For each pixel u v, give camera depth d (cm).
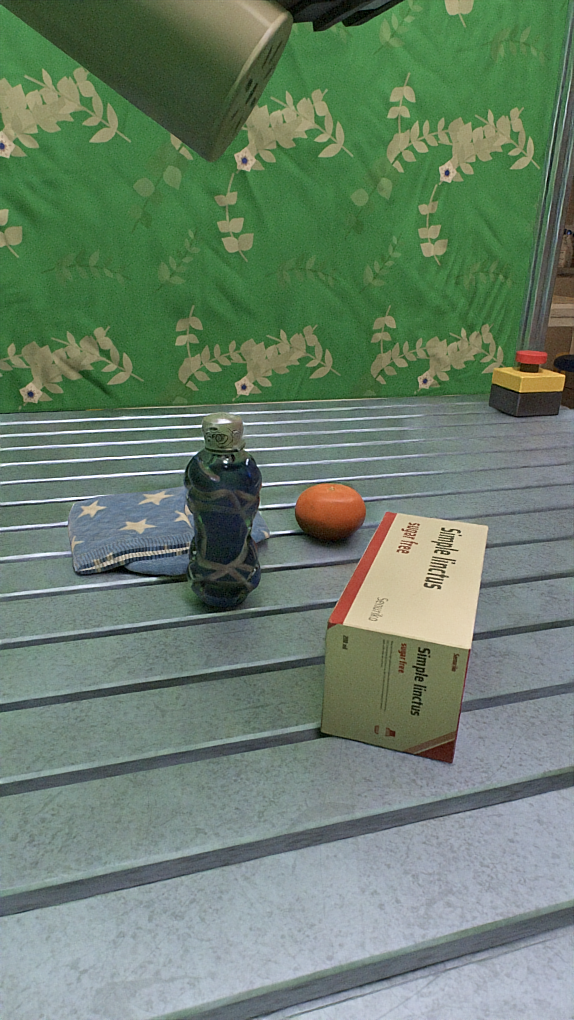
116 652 36.9
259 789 27.9
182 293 85.9
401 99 84.6
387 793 27.9
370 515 56.3
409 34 82.1
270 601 42.5
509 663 36.9
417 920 22.7
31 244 79.1
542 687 35.2
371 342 95.5
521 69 87.4
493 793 28.7
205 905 23.0
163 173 80.2
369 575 32.9
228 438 37.9
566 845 25.7
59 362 84.8
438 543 36.7
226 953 21.5
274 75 79.7
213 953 21.5
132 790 27.7
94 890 24.4
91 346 85.2
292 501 58.9
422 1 81.2
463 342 99.6
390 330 95.7
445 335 98.3
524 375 88.9
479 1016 19.9
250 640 38.3
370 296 93.0
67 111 75.2
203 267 85.4
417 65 83.7
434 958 22.3
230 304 88.1
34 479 62.4
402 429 83.8
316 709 32.8
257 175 83.2
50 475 63.6
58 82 74.0
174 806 27.0
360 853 25.1
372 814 27.0
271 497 59.7
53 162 76.7
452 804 28.2
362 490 62.0
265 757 29.7
